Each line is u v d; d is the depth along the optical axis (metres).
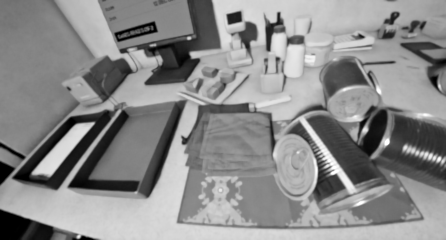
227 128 0.312
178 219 0.220
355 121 0.274
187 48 0.683
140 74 0.714
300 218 0.189
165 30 0.463
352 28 0.558
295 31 0.516
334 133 0.176
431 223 0.145
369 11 0.505
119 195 0.251
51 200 0.290
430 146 0.140
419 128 0.151
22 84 0.445
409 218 0.155
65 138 0.444
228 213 0.213
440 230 0.138
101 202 0.266
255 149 0.264
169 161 0.305
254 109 0.348
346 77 0.251
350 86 0.233
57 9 0.555
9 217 0.592
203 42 0.658
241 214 0.209
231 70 0.442
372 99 0.232
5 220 0.577
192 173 0.273
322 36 0.411
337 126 0.186
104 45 0.689
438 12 0.461
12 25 0.412
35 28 0.481
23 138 0.440
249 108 0.346
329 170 0.154
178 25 0.444
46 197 0.298
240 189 0.235
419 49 0.377
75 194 0.290
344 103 0.258
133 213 0.241
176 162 0.299
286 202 0.206
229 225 0.202
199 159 0.286
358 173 0.137
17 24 0.426
